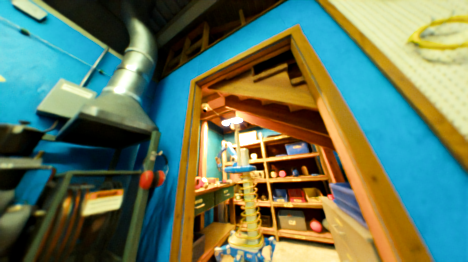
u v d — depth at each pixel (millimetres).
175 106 1121
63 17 910
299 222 1550
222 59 1021
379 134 388
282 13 861
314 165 1986
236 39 1032
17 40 696
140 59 964
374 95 431
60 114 743
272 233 1584
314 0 753
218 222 1821
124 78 831
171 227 660
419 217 293
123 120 614
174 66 2245
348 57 525
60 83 769
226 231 1517
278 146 2390
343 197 648
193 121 935
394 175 340
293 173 1799
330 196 950
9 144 418
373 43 479
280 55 3241
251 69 997
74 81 895
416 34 398
